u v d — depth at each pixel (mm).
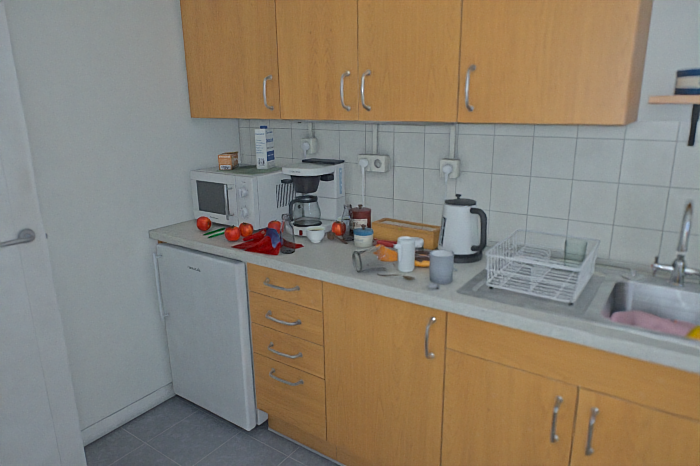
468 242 1818
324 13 1858
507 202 1947
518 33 1484
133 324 2353
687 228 1392
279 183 2349
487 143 1941
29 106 1862
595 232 1787
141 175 2279
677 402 1230
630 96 1408
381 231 2121
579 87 1423
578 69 1414
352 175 2346
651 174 1647
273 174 2307
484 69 1565
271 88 2089
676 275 1568
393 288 1601
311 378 1979
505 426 1523
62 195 2005
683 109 1565
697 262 1628
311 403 2012
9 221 1683
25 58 1829
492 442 1562
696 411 1210
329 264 1830
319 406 1988
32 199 1730
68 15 1929
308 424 2051
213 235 2213
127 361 2354
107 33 2062
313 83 1959
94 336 2201
